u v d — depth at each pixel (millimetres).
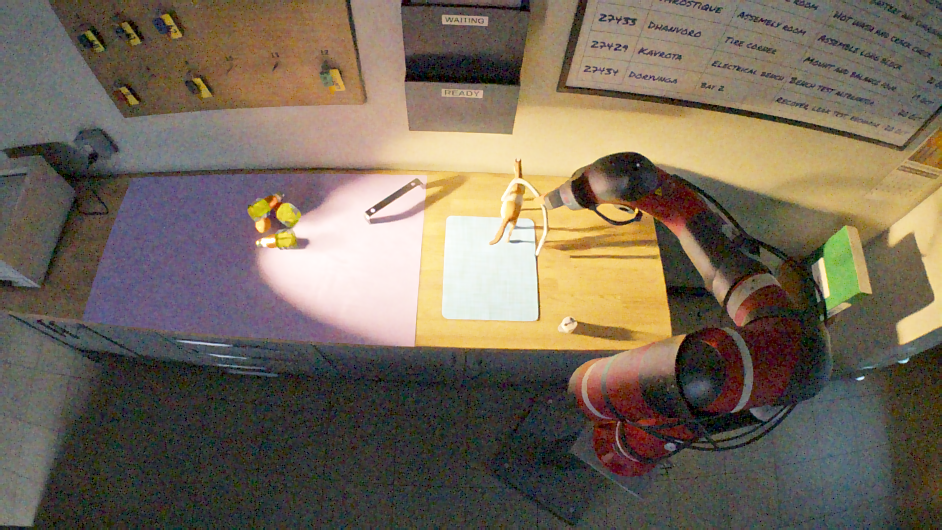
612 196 780
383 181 1371
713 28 875
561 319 1208
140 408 1867
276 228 1287
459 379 1704
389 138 1267
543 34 940
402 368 1599
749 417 606
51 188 1175
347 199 1339
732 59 945
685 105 1093
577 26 905
